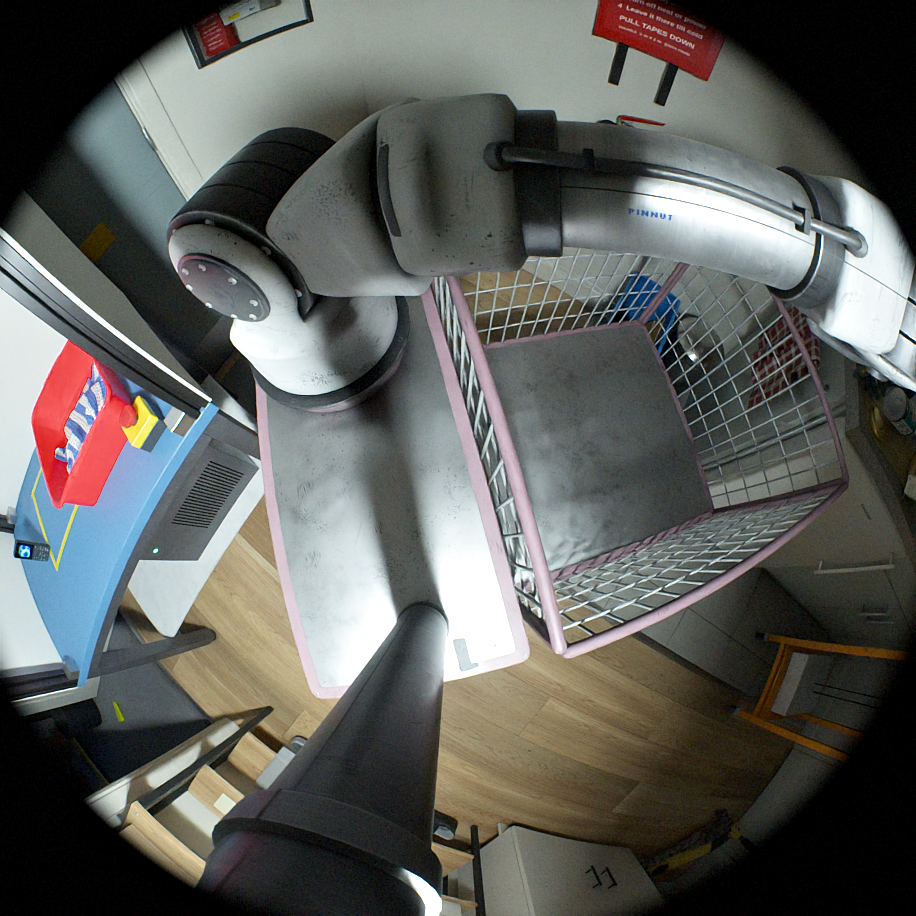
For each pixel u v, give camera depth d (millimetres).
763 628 1025
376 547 321
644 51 323
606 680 1026
